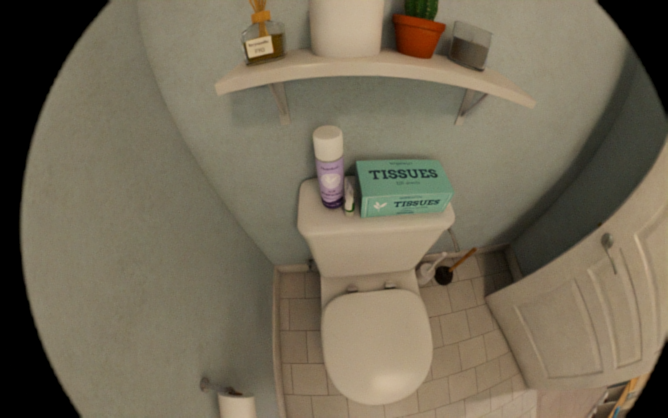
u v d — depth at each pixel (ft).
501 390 2.726
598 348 1.059
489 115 1.429
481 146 1.756
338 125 1.532
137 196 0.859
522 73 0.992
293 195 2.215
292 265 3.913
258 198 2.185
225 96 1.134
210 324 1.581
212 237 1.874
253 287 2.803
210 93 1.072
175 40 0.596
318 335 3.563
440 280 4.026
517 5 0.466
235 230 2.427
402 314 2.406
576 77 0.763
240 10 0.615
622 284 0.838
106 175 0.555
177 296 1.206
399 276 2.834
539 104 1.209
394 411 2.765
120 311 0.593
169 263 1.177
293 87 1.200
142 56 0.514
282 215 2.514
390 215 1.737
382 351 2.167
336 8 0.543
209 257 1.782
